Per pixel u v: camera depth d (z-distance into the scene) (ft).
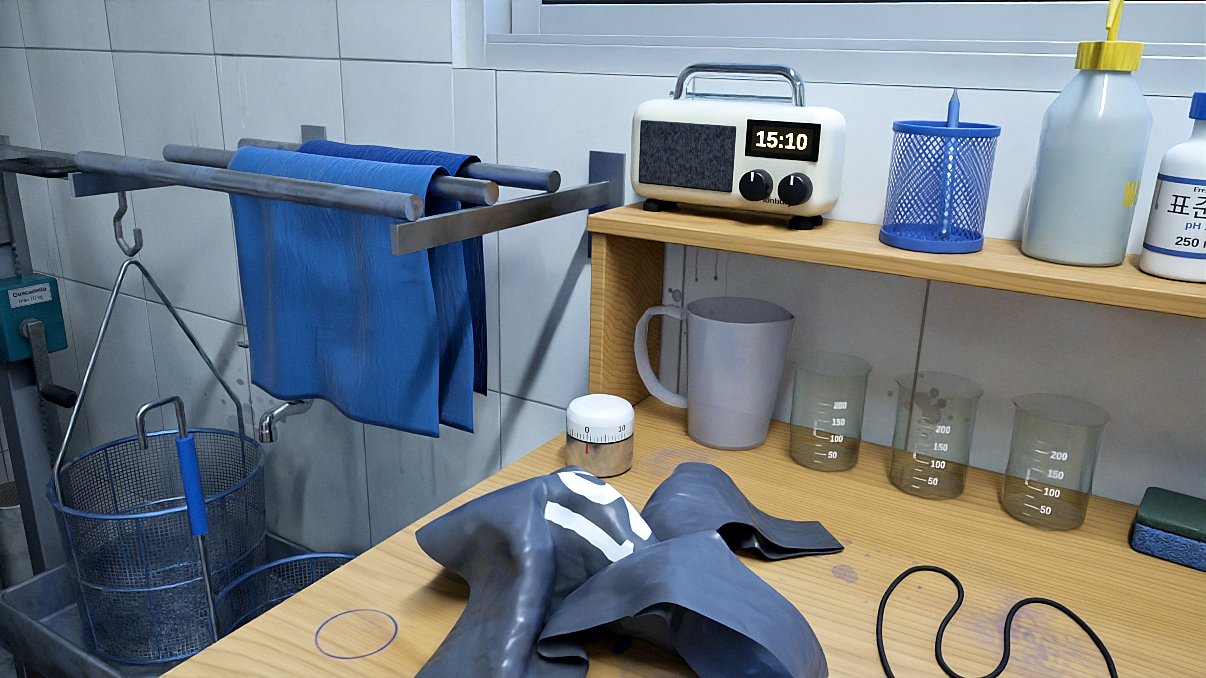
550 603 1.900
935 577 2.151
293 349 3.116
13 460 4.883
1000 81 2.536
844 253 2.364
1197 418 2.418
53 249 5.313
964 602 2.055
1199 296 1.972
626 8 3.253
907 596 2.073
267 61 3.960
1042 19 2.580
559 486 1.884
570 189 2.972
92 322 5.286
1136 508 2.509
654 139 2.728
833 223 2.713
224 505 4.049
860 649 1.883
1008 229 2.547
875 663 1.841
